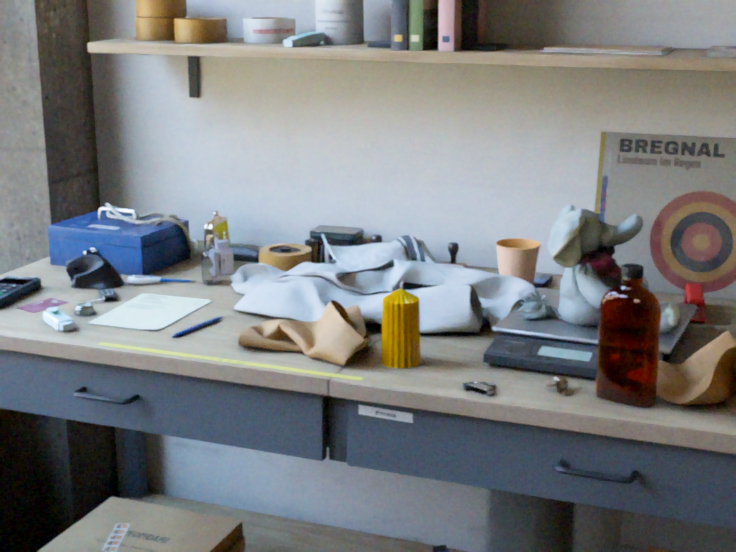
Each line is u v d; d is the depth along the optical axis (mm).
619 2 2354
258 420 2003
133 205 2904
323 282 2268
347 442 1969
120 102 2846
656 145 2379
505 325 2031
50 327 2180
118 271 2543
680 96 2354
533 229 2535
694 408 1778
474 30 2350
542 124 2472
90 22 2823
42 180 2742
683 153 2360
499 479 1859
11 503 3026
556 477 1822
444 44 2262
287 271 2480
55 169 2759
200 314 2254
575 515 2662
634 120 2399
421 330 2114
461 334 2129
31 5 2637
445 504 2780
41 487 2974
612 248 2064
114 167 2898
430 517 2804
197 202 2834
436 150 2574
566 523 2416
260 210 2774
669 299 2338
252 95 2709
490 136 2521
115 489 3127
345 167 2666
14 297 2344
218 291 2408
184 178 2831
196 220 2847
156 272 2555
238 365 1973
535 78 2454
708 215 2346
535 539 2394
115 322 2202
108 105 2861
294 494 2934
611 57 2146
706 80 2328
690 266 2361
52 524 2991
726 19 2287
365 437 1932
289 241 2766
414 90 2560
